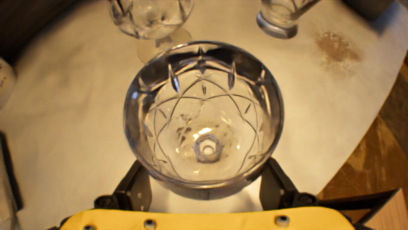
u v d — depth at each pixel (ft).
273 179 0.355
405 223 0.972
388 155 3.093
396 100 3.504
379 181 2.941
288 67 0.774
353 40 0.831
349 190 2.963
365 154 3.155
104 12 0.959
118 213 0.200
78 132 0.719
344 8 0.925
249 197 0.620
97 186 0.647
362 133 0.666
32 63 0.884
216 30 0.852
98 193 0.638
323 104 0.714
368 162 3.097
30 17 0.863
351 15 0.905
